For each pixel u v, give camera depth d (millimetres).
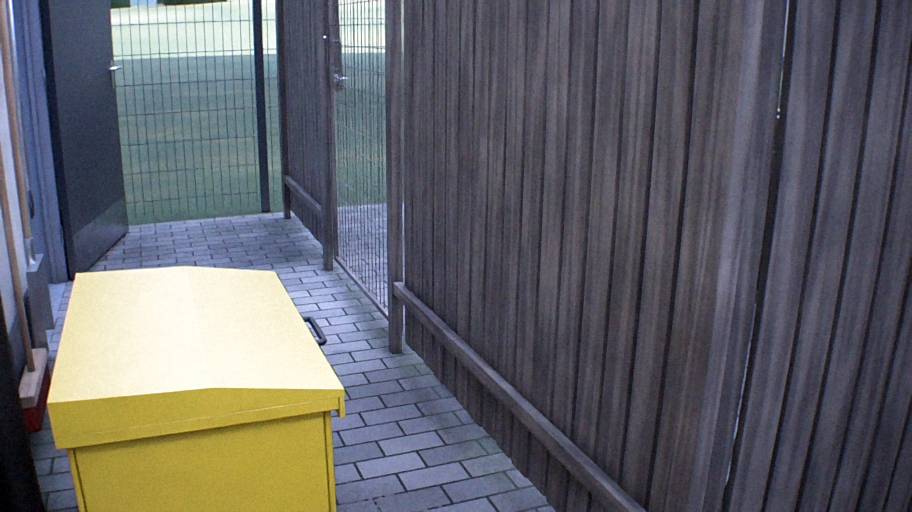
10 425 1743
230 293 1951
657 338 1461
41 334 2478
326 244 4030
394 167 2824
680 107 1322
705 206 1237
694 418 1316
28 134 3605
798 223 1270
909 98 1292
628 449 1591
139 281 1970
